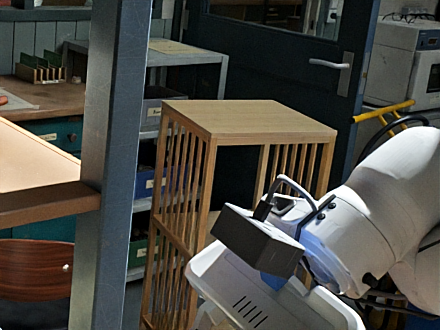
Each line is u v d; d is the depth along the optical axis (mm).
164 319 1898
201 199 1663
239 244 597
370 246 626
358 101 2514
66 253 1595
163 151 1906
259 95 2904
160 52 2771
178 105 1839
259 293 651
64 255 1594
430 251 641
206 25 3118
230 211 618
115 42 634
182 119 1761
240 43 2954
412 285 667
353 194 652
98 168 674
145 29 648
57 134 2386
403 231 639
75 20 2920
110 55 641
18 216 624
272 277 628
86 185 693
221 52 3053
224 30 3027
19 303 1752
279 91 2812
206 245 1805
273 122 1745
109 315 718
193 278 704
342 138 2565
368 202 641
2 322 1669
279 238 579
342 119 2558
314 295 612
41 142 819
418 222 641
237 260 696
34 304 1754
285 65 2761
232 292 667
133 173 686
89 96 675
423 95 3700
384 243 629
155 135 2721
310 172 1801
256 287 658
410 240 650
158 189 1934
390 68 3722
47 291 1606
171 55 2731
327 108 2612
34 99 2416
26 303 1755
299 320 610
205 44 3134
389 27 3705
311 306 615
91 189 684
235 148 3047
